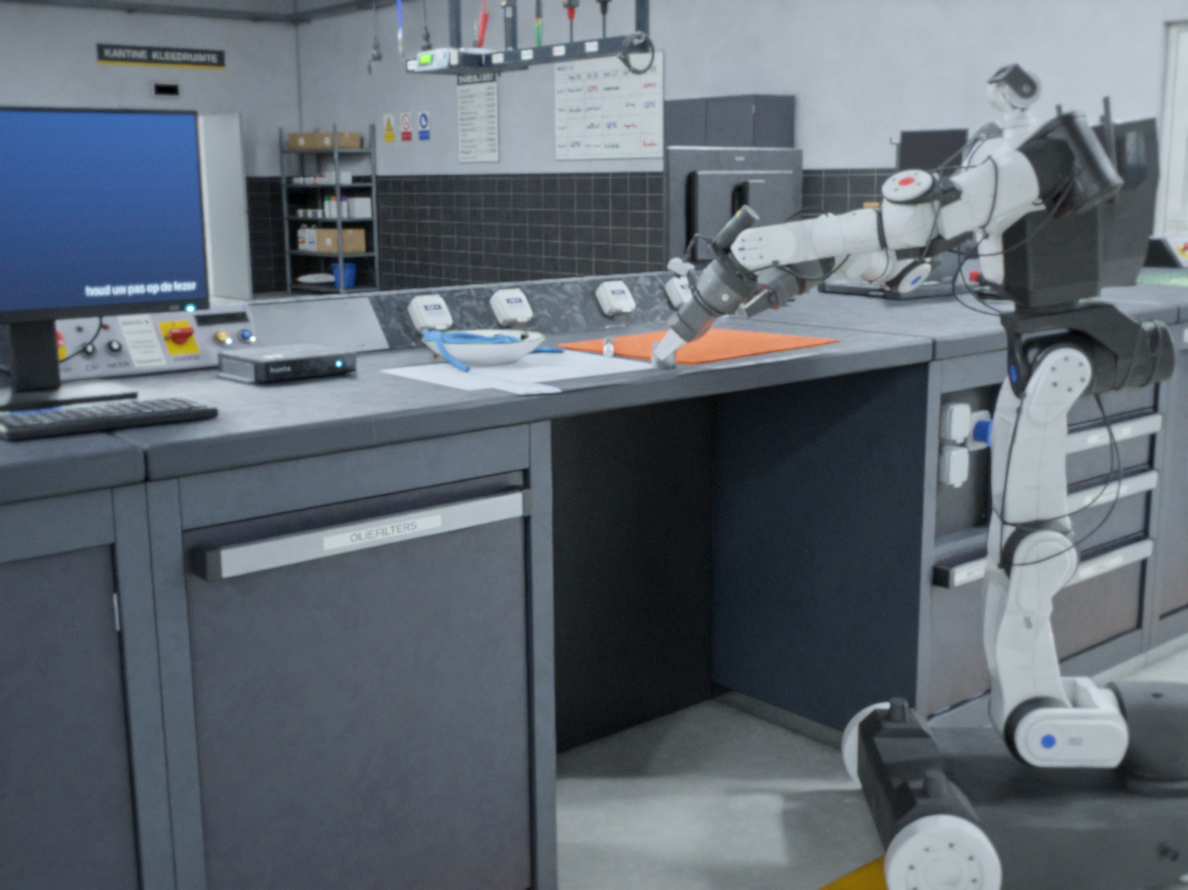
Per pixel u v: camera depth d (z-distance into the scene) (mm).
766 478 3249
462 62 6515
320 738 2012
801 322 3143
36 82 14365
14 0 13982
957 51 9326
